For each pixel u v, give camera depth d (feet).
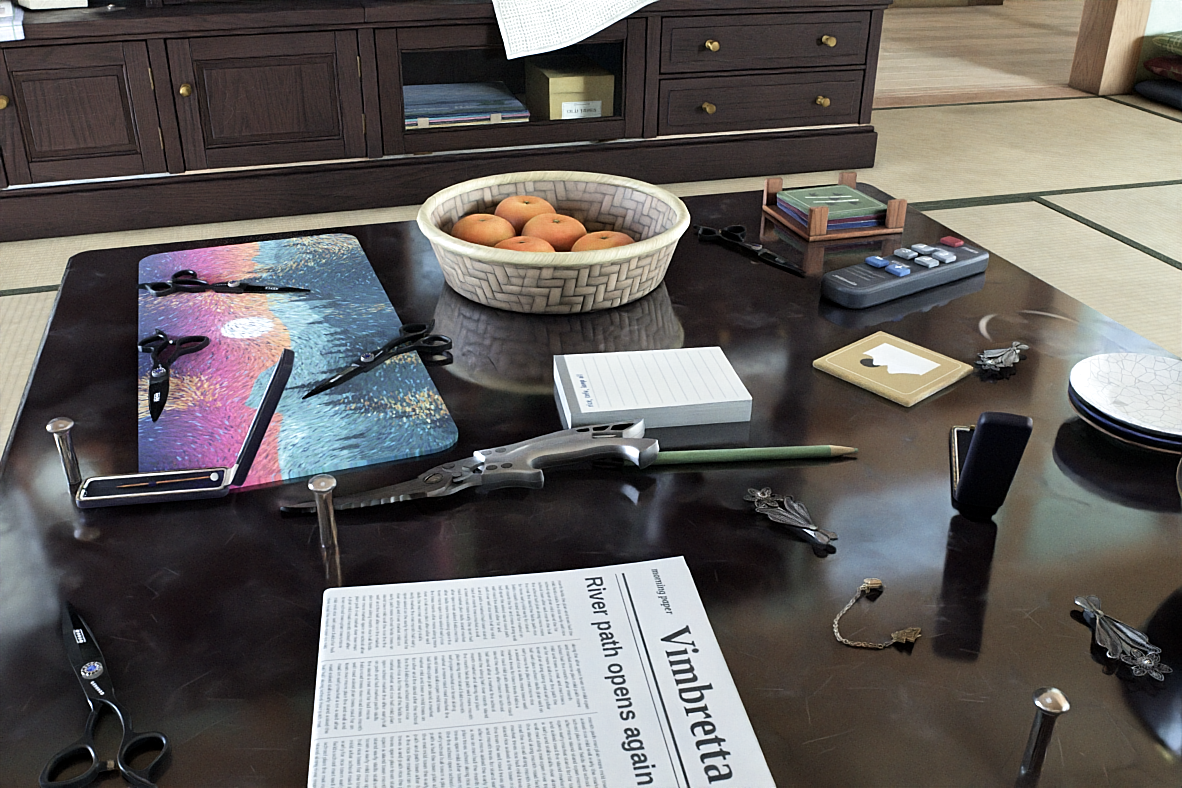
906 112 10.456
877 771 1.643
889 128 9.872
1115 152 9.268
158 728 1.704
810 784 1.620
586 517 2.248
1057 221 7.556
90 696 1.738
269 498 2.298
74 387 2.740
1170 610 1.989
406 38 7.225
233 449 2.453
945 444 2.530
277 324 3.070
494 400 2.702
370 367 2.811
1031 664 1.858
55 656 1.848
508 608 1.952
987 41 14.232
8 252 6.804
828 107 8.390
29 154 6.849
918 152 9.140
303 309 3.167
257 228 7.232
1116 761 1.660
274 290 3.263
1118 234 7.326
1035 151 9.241
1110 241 7.199
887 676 1.831
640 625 1.913
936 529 2.221
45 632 1.903
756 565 2.107
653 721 1.707
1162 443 2.410
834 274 3.306
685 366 2.754
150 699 1.761
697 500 2.309
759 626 1.945
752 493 2.304
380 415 2.602
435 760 1.627
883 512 2.275
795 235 3.825
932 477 2.400
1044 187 8.289
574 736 1.678
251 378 2.769
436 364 2.879
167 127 7.014
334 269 3.454
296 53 7.057
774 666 1.852
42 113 6.761
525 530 2.205
